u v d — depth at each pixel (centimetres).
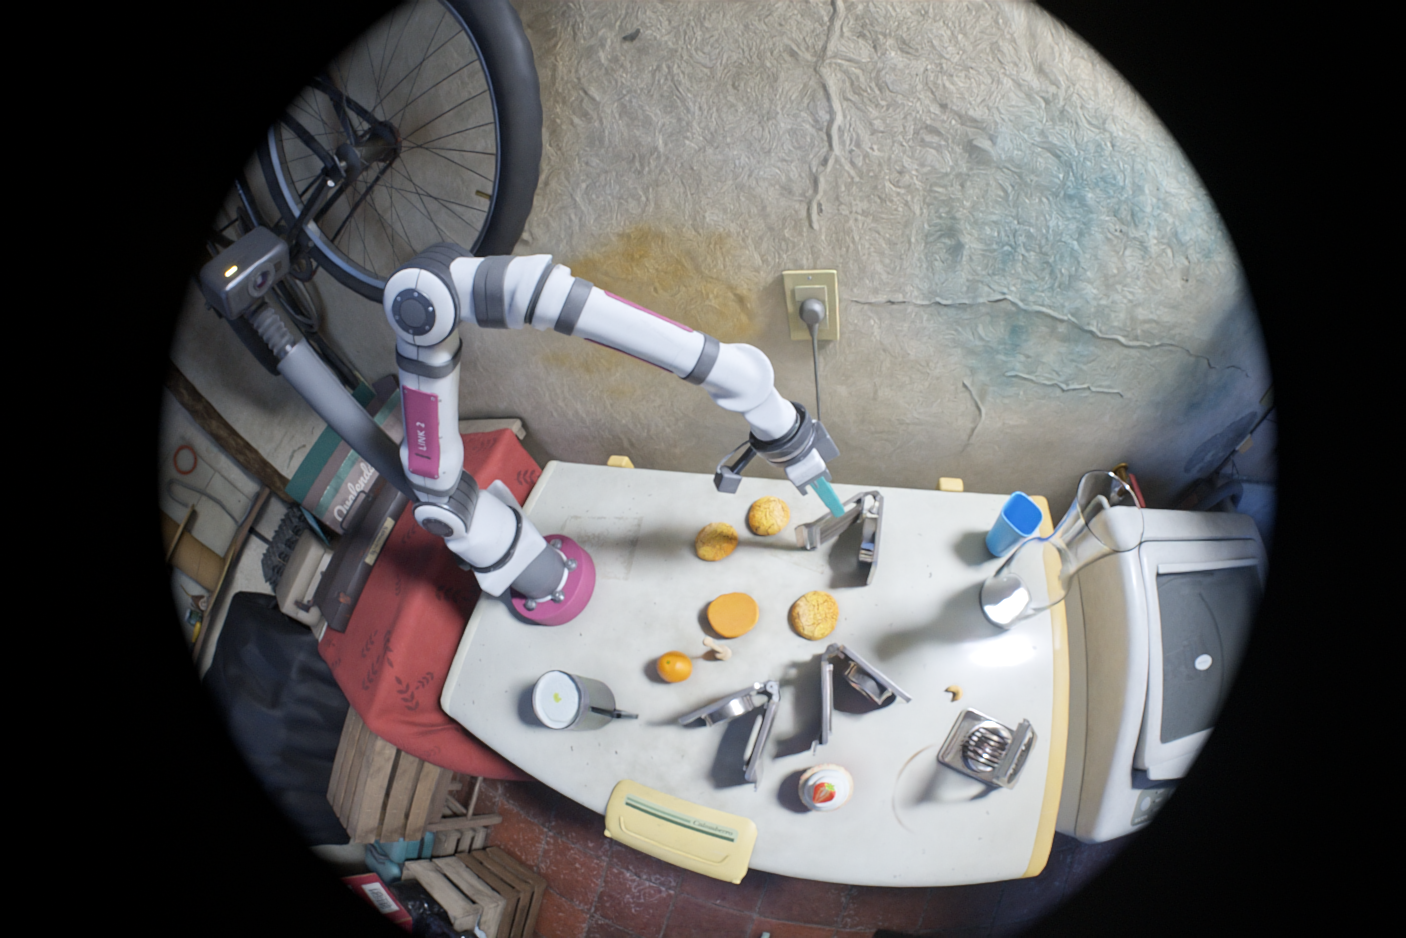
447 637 68.1
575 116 31.6
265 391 79.5
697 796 36.7
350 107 18.7
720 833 32.3
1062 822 21.9
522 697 49.6
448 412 29.0
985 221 31.2
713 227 43.4
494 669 53.6
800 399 65.7
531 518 74.5
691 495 68.9
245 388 68.9
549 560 54.6
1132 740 19.0
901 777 32.5
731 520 63.6
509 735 45.3
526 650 55.2
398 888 32.3
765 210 39.8
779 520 59.3
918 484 75.8
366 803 43.7
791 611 51.4
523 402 88.6
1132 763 17.5
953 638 42.1
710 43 22.7
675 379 69.6
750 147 33.2
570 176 39.4
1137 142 12.1
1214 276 15.1
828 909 58.4
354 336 81.4
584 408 84.3
